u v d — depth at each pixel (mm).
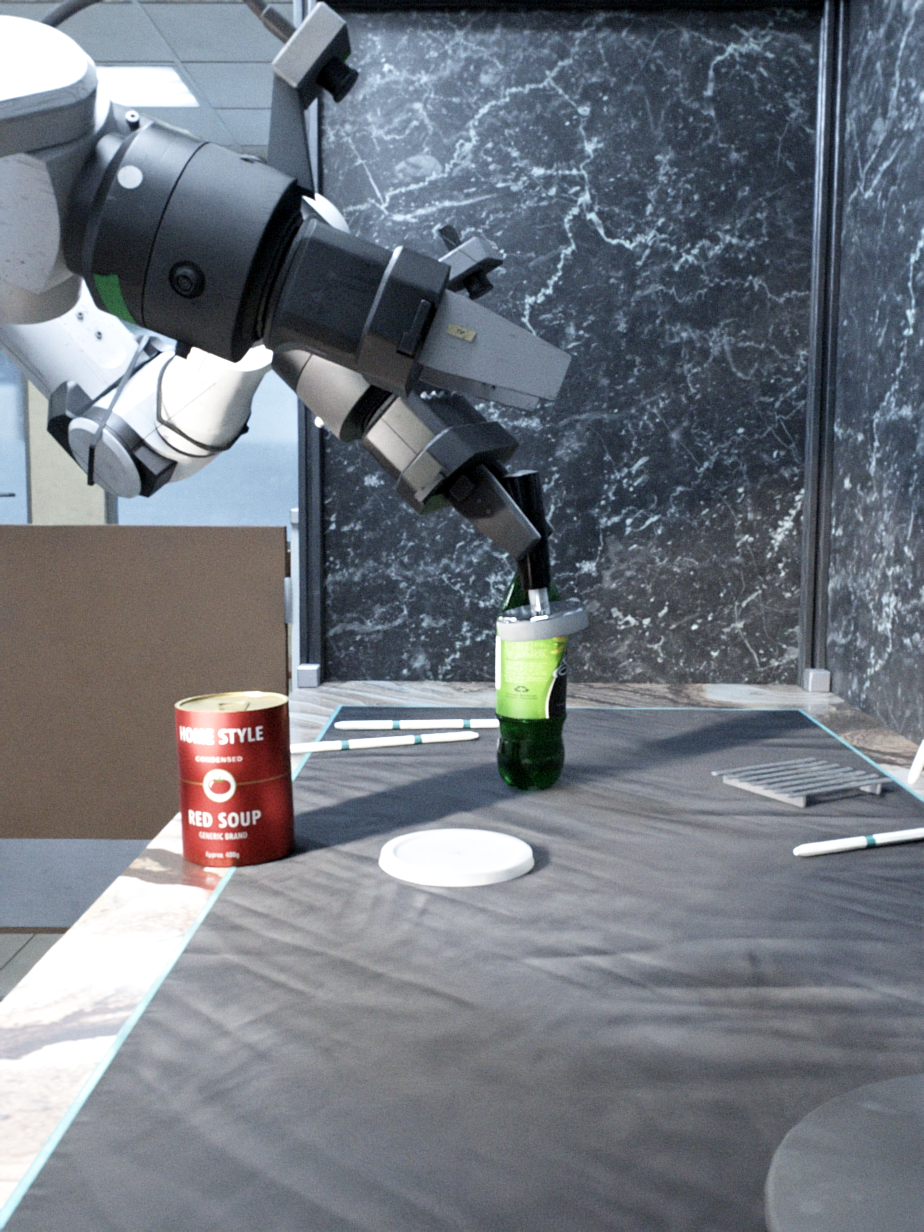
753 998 644
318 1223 446
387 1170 481
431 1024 611
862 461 1471
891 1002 640
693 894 806
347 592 1656
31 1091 543
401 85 1586
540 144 1590
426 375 615
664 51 1575
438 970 678
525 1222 448
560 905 784
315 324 522
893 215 1365
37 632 2438
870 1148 458
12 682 2449
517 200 1598
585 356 1617
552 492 1636
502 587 1651
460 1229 443
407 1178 476
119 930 738
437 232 1604
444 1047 586
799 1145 466
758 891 813
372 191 1600
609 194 1595
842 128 1552
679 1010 629
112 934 732
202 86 5214
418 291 505
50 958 694
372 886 819
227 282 520
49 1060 572
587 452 1630
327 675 1668
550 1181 474
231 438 973
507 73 1581
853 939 728
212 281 521
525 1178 476
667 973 676
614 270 1605
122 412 977
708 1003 637
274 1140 502
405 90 1586
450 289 771
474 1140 503
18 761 2466
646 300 1608
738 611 1648
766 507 1633
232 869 853
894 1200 422
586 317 1612
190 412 928
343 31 535
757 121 1582
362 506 1643
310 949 708
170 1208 455
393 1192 466
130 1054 577
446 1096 539
